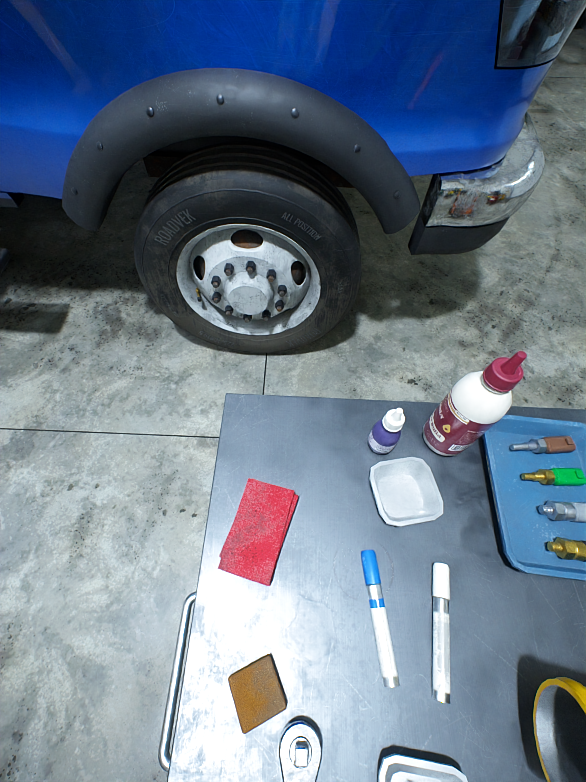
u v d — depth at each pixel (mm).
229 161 1024
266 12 767
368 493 499
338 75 845
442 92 885
